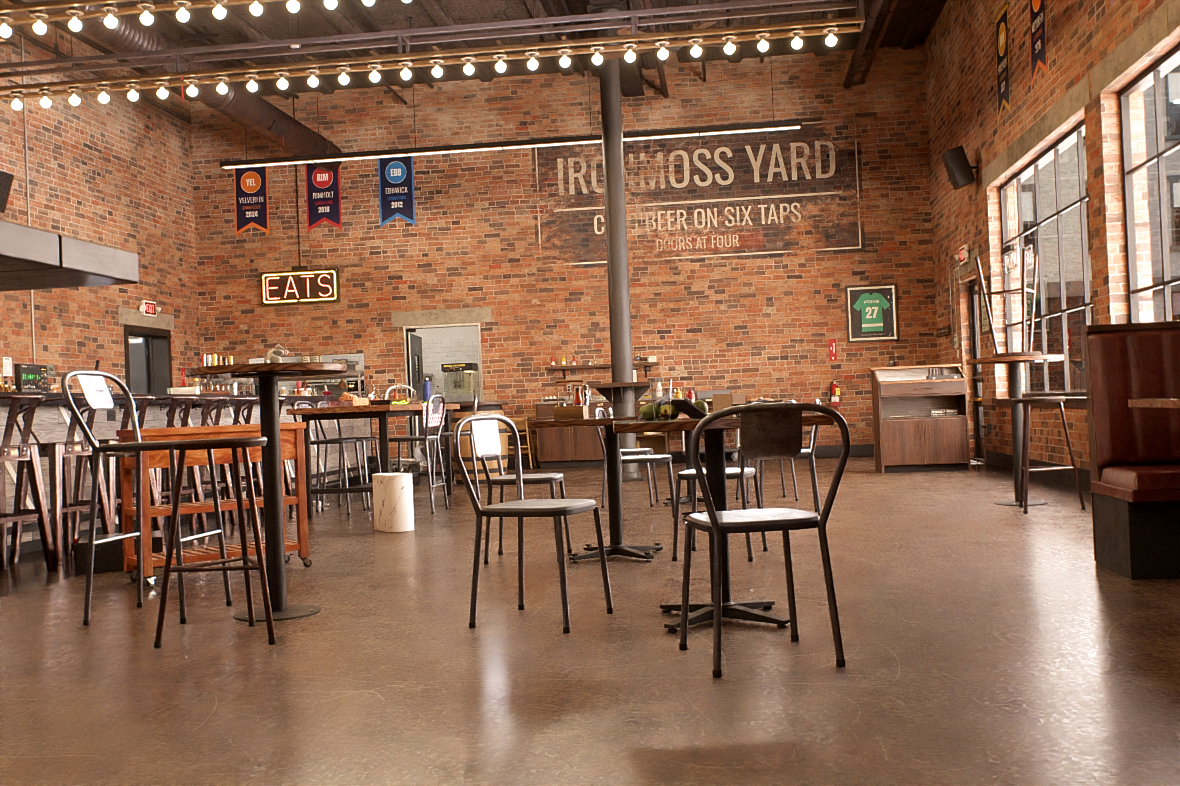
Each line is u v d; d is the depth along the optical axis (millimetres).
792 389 15903
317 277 16690
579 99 16281
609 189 12496
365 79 16246
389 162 16602
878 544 6289
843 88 15833
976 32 12489
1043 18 9844
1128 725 2757
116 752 2888
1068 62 9276
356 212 16674
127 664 3951
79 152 13999
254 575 6093
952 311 14480
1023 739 2682
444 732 2945
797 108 15908
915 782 2417
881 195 15765
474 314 16448
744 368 15985
